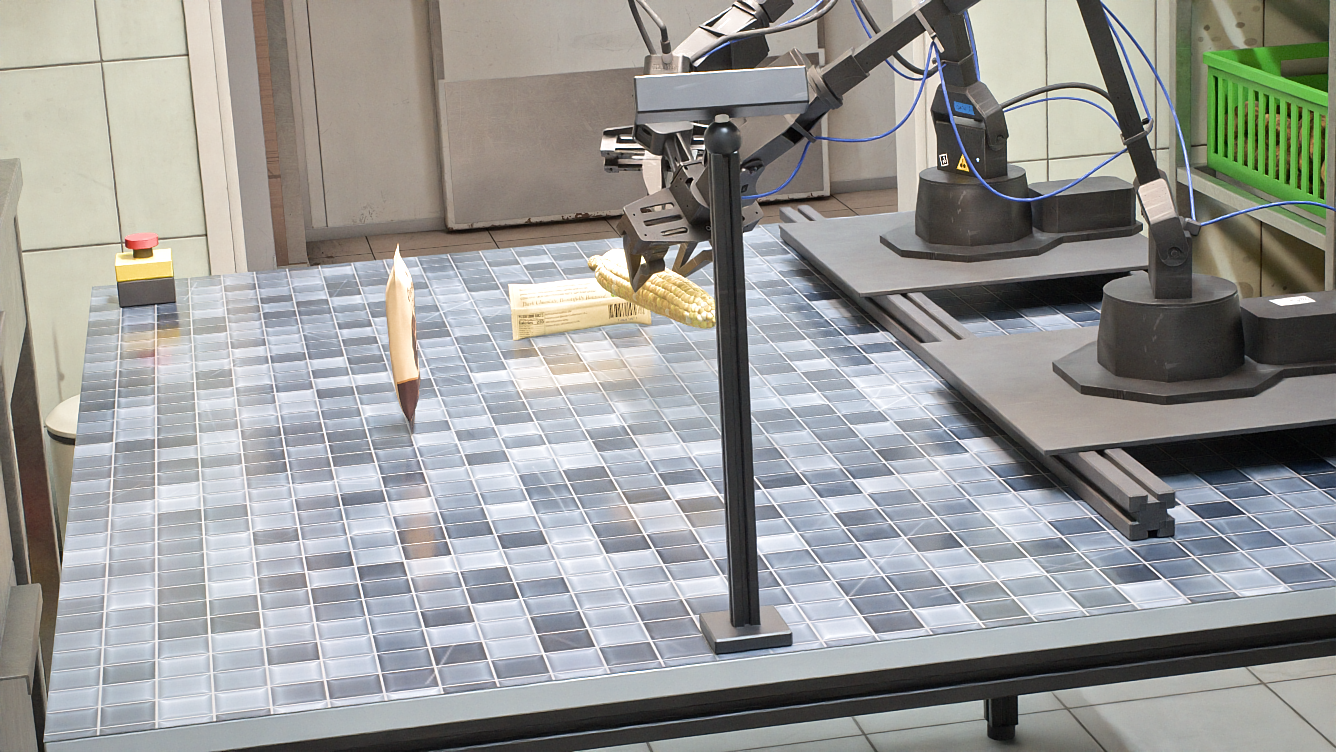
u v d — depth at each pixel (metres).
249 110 5.755
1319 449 2.314
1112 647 1.971
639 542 2.167
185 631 2.019
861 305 2.900
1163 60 4.482
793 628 1.956
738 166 1.838
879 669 1.928
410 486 2.352
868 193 7.255
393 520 2.259
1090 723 3.612
